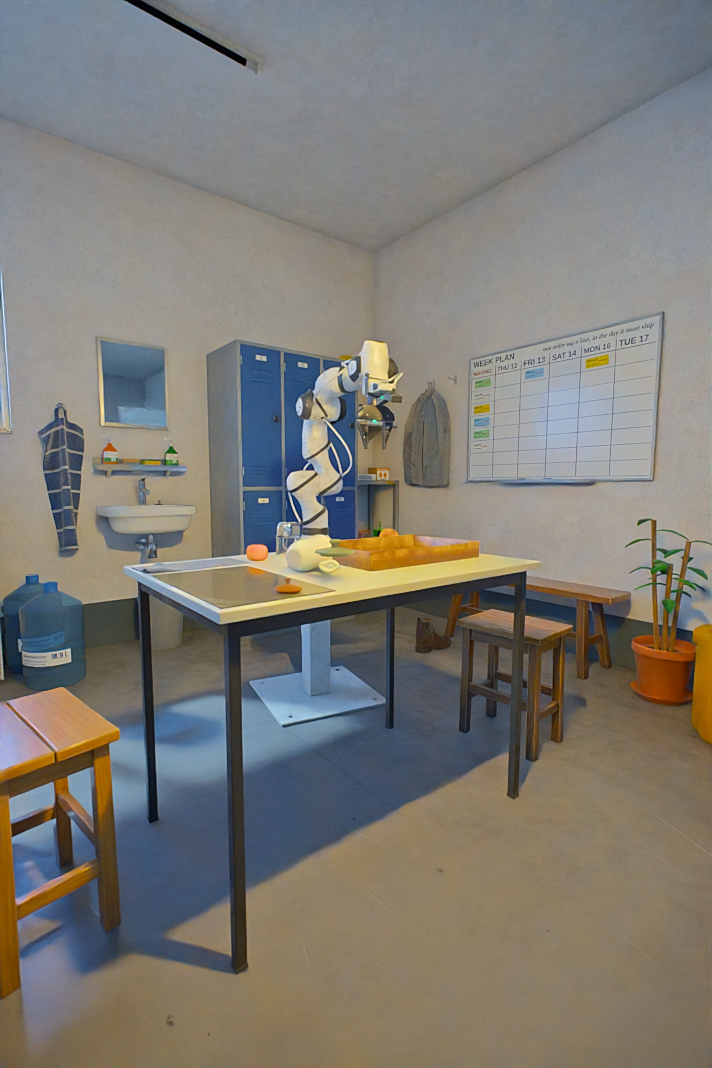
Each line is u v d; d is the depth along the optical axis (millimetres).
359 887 1220
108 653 2909
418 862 1301
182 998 955
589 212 2692
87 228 2818
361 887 1220
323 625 2284
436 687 2426
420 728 2017
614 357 2625
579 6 1957
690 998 957
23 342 2682
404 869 1277
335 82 2328
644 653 2256
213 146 2769
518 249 3034
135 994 963
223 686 2435
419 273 3672
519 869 1277
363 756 1808
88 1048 870
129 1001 950
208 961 1030
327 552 1142
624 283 2576
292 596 1005
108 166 2855
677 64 2225
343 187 3149
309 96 2412
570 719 2097
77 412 2862
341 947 1061
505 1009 936
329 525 3436
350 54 2176
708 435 2331
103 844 1076
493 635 1863
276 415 3093
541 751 1844
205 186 3140
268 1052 865
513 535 3185
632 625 2649
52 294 2743
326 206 3363
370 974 1003
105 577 3024
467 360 3382
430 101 2442
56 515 2830
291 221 3555
